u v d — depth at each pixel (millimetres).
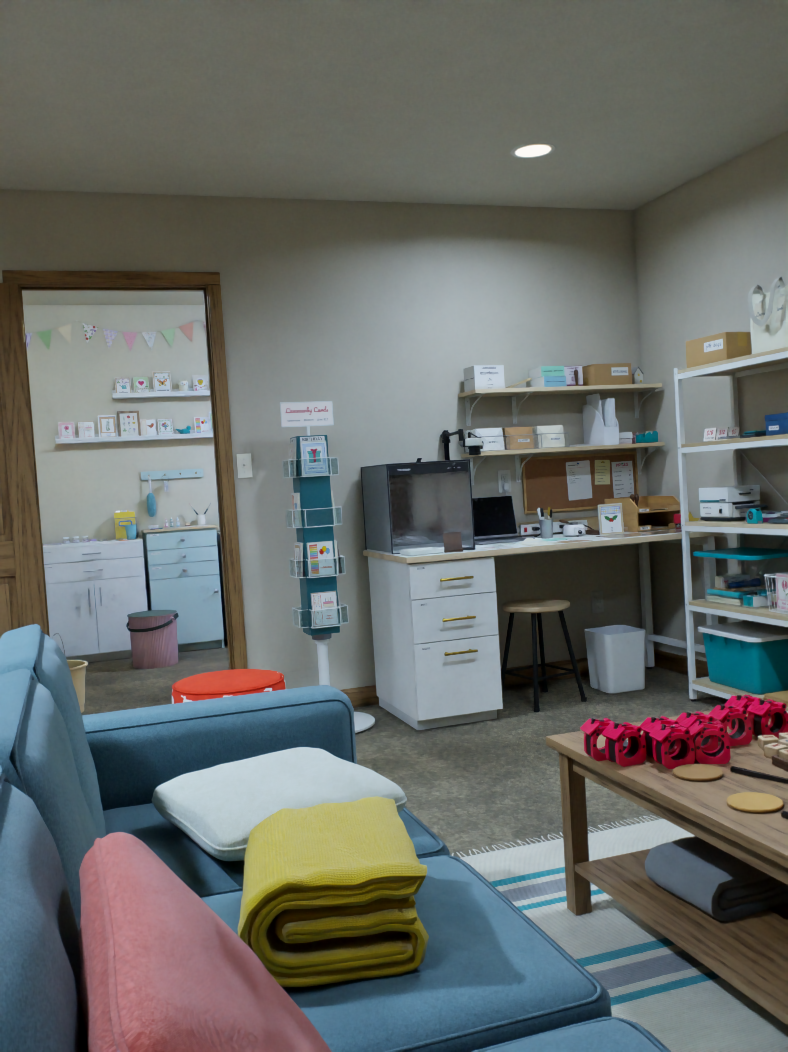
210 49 2968
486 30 2956
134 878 788
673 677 4922
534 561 5000
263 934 1232
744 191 4304
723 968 1806
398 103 3483
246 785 1765
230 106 3416
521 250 4928
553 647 5049
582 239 5036
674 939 1947
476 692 4222
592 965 2101
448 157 4102
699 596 4835
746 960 1830
